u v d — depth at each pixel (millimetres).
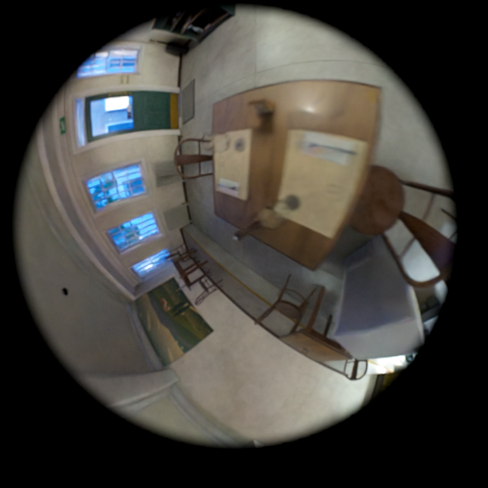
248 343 1805
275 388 884
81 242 1049
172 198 2751
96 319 767
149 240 2684
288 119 300
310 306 1435
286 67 437
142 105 1193
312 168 333
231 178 635
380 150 360
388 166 358
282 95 257
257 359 1485
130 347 1025
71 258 824
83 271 1037
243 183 591
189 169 2387
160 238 2889
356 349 242
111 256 1919
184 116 1726
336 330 381
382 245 468
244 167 542
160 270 3310
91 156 969
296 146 336
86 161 928
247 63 578
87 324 534
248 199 613
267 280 1982
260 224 609
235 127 464
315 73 344
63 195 664
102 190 1472
